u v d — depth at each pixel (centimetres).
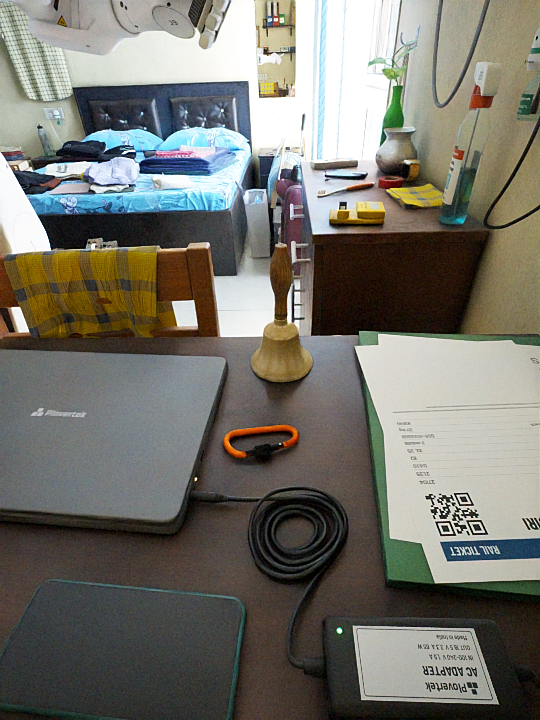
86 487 34.0
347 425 41.7
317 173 116.7
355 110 157.4
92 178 224.2
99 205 224.8
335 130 176.3
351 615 27.3
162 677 24.1
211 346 54.4
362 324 88.1
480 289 79.1
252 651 25.8
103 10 68.3
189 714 22.7
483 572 28.1
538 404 41.4
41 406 42.6
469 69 83.2
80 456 36.8
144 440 38.2
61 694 23.6
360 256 78.2
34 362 49.2
